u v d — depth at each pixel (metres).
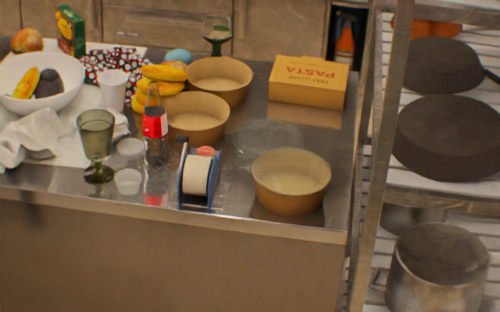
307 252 1.892
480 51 2.178
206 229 1.895
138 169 1.983
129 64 2.297
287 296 1.975
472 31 2.274
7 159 1.933
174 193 1.911
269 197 1.857
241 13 3.648
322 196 1.887
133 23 3.782
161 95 2.162
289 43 3.735
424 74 1.952
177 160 2.020
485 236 2.266
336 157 2.063
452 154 1.672
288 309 1.998
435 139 1.715
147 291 2.031
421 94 1.984
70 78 2.230
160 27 3.776
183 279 1.991
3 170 1.940
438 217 2.206
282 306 1.996
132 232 1.932
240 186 1.950
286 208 1.858
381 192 1.663
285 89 2.234
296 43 3.730
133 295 2.046
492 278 2.114
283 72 2.266
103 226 1.934
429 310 1.913
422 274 1.896
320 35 3.691
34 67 2.134
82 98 2.225
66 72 2.240
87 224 1.938
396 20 1.456
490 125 1.749
